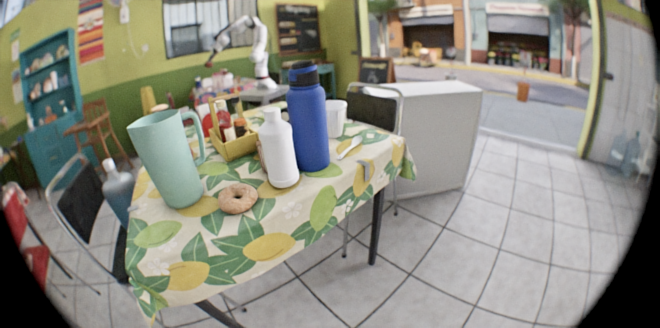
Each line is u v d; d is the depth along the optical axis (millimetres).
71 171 1045
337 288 709
